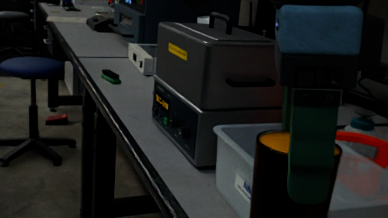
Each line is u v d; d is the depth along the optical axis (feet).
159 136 3.251
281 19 0.972
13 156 8.542
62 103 11.617
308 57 0.972
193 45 2.710
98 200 5.624
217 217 2.261
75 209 7.216
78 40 6.676
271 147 1.154
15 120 10.767
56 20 8.469
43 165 8.613
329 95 0.980
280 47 0.983
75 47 6.146
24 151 8.803
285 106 1.274
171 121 2.949
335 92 0.978
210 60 2.564
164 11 5.904
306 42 0.962
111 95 4.127
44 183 7.943
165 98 3.173
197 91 2.677
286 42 0.968
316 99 0.987
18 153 8.655
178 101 2.953
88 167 6.414
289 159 1.041
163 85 3.221
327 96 0.981
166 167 2.766
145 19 5.846
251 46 2.637
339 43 0.954
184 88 2.862
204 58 2.577
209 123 2.676
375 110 4.295
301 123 1.009
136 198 6.952
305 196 1.063
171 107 3.075
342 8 0.943
